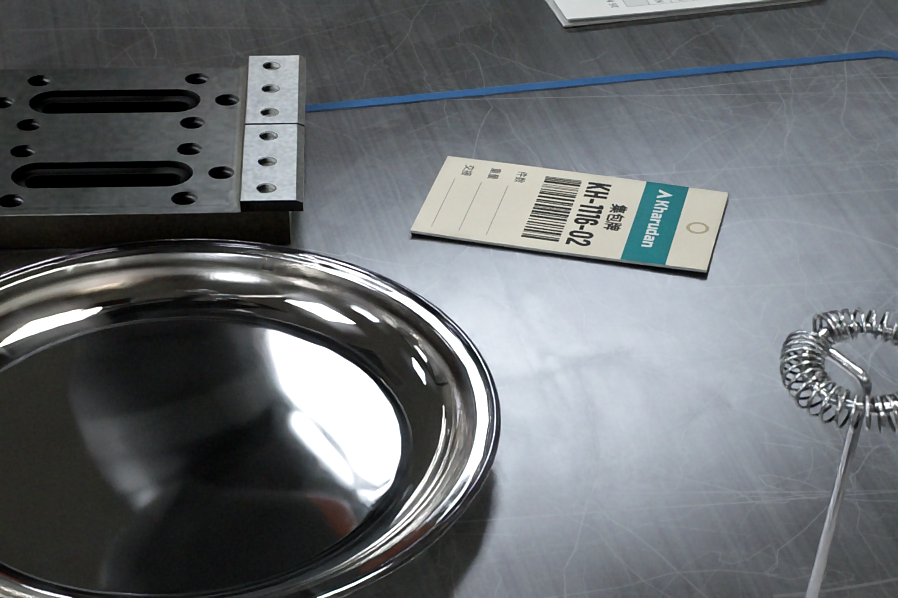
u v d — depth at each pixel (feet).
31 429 1.826
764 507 1.754
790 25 2.491
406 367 1.893
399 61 2.406
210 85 2.260
